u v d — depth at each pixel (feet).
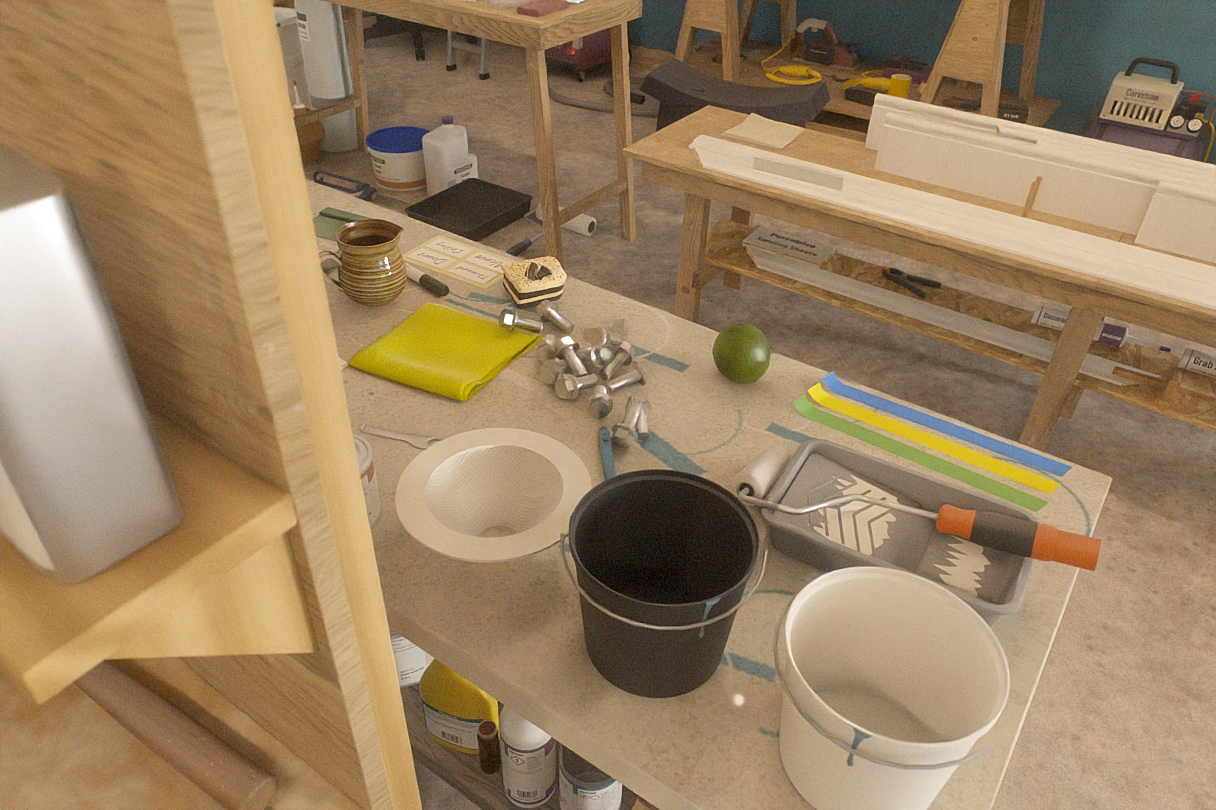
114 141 1.185
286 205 1.236
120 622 1.219
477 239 10.010
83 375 1.120
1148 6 11.159
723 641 2.371
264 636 1.527
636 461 3.211
